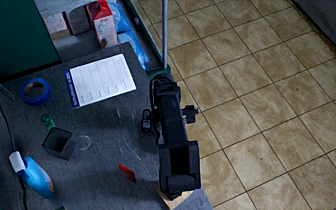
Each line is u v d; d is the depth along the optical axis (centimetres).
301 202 188.9
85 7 148.2
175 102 78.0
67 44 154.4
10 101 122.8
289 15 267.9
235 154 204.5
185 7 273.3
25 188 105.5
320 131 212.6
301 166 200.2
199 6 273.8
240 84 232.3
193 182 66.8
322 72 237.5
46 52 131.0
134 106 121.4
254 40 253.9
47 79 128.0
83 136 115.1
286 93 228.1
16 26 115.0
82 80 127.4
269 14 268.6
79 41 155.3
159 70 178.4
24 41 121.9
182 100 225.5
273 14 268.6
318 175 197.2
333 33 241.8
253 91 229.1
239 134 211.8
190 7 273.3
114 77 128.1
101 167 109.1
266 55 246.0
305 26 261.4
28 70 135.0
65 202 103.1
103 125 117.3
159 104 78.5
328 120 216.8
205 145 207.8
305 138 210.1
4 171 108.5
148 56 195.1
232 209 187.0
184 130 69.6
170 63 242.4
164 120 72.2
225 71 238.3
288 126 214.6
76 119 118.6
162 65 179.6
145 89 125.3
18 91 125.1
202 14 268.9
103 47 152.6
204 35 256.8
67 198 103.7
